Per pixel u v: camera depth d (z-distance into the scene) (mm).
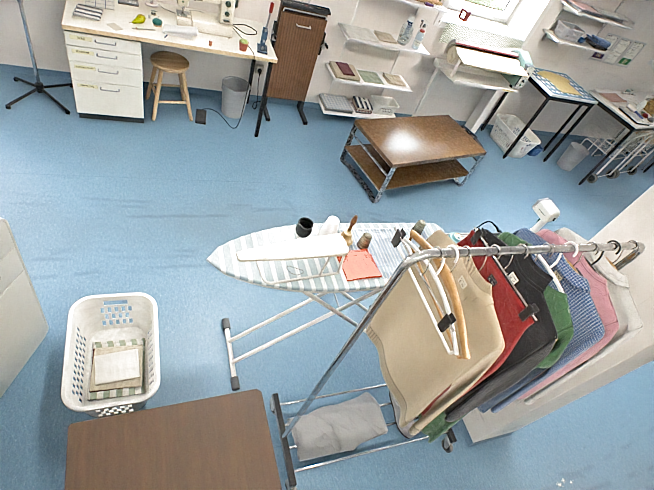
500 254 1093
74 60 2825
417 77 4423
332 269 1789
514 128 5235
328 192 3543
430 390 1388
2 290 1643
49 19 3105
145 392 2082
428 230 2162
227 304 2555
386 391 2503
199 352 2309
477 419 2355
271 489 1310
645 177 5887
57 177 2783
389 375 1597
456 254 1034
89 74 2922
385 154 3369
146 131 3341
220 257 1651
